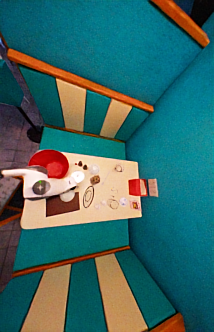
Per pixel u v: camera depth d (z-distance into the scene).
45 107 0.873
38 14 0.458
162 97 0.845
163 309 0.573
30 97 1.585
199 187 0.528
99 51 0.579
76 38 0.530
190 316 0.519
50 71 0.620
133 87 0.783
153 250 0.799
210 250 0.464
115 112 0.934
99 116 0.979
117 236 1.083
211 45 0.530
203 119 0.537
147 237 0.879
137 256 0.994
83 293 0.636
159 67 0.651
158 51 0.575
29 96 1.583
